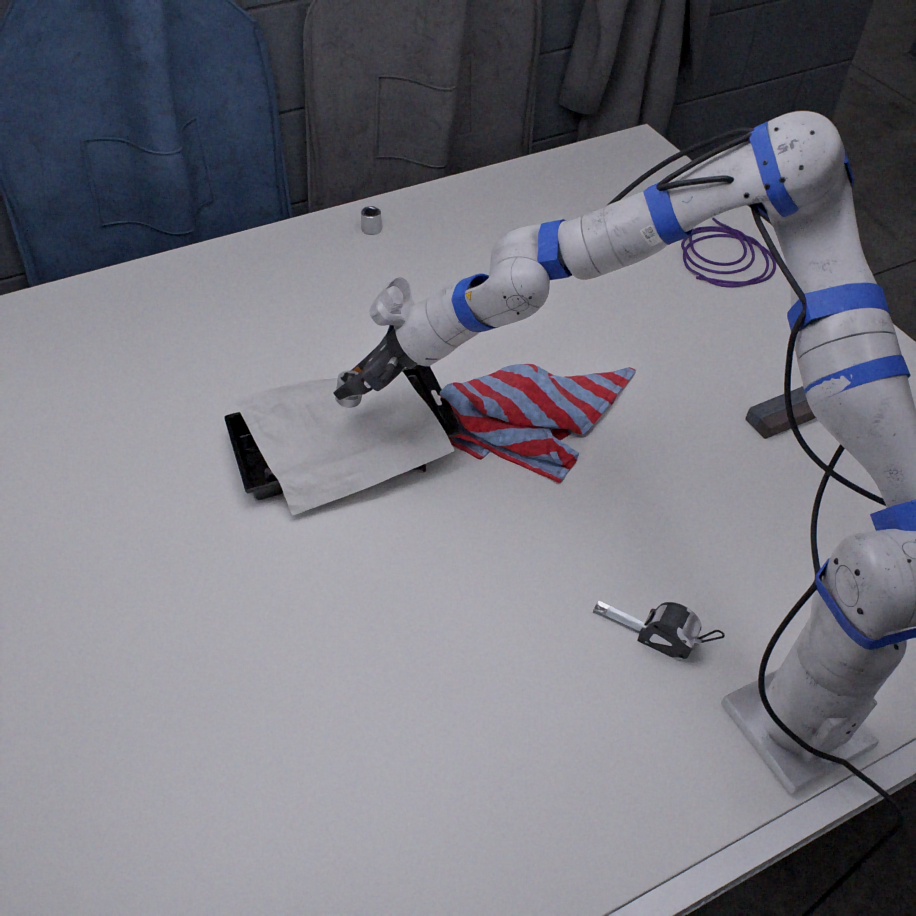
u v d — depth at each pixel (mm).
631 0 1961
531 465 1361
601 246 1033
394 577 1235
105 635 1170
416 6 1732
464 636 1180
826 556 1271
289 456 1352
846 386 890
